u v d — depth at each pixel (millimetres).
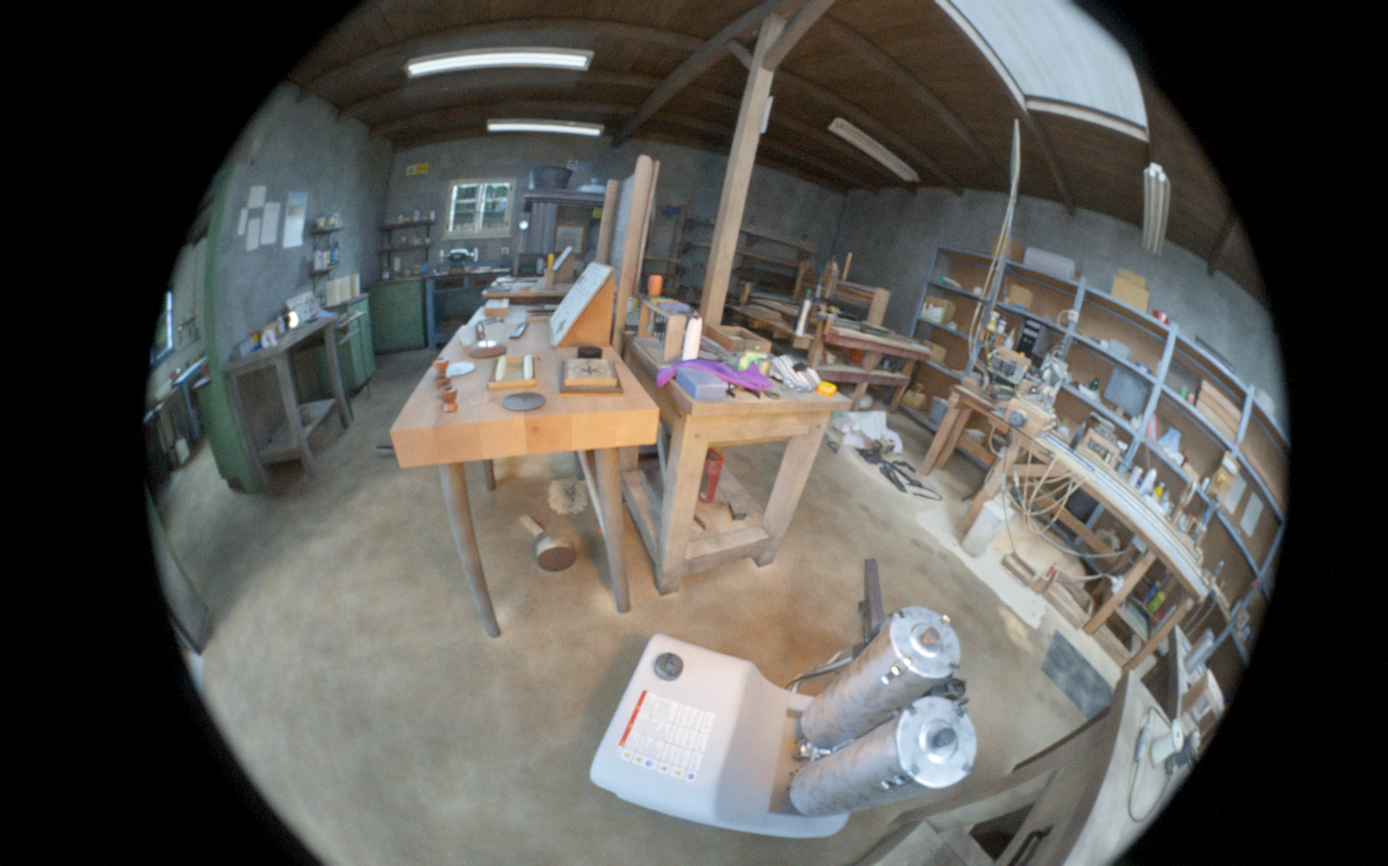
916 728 343
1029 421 1532
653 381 1132
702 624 1227
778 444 2633
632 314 1721
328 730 344
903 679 452
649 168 1163
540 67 1387
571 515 1582
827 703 617
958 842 357
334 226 1297
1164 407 1207
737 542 1373
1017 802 272
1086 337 1825
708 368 955
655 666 694
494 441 639
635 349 1239
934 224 3509
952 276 3406
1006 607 1442
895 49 942
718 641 1173
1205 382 642
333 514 1061
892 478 2447
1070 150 930
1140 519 947
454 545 1231
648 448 1958
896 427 3554
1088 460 1501
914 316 3649
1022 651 1165
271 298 809
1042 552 1789
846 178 3979
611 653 1045
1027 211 2218
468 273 2903
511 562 1258
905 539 1882
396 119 1289
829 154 3422
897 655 461
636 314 1737
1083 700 798
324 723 352
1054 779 213
